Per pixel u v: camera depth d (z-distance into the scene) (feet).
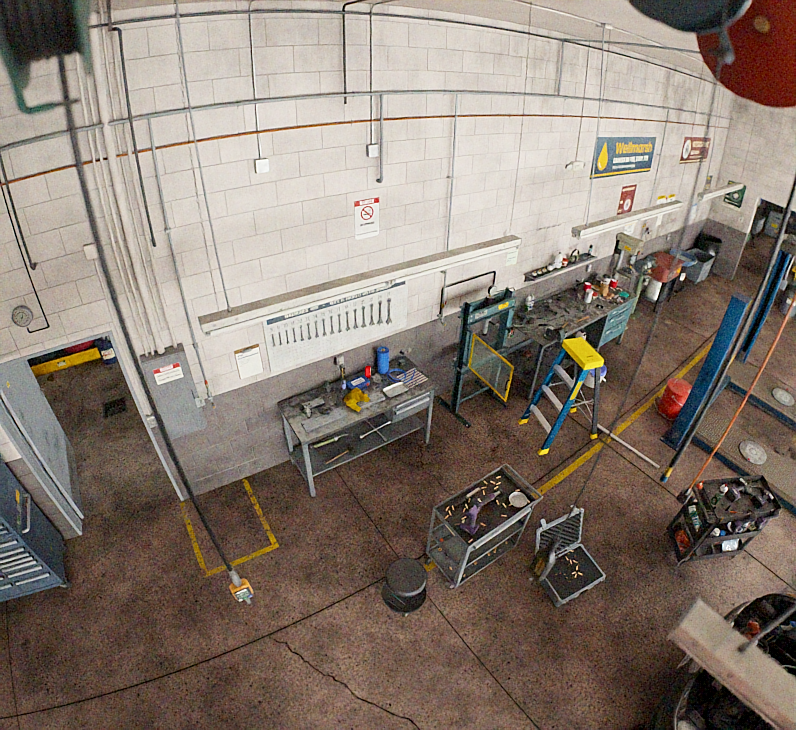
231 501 13.458
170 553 11.551
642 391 17.858
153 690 7.867
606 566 11.015
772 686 1.780
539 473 14.406
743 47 2.710
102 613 9.478
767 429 14.946
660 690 7.441
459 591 10.819
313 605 10.483
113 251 9.043
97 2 5.816
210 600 10.372
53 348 9.086
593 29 10.956
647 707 7.135
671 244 25.814
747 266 30.257
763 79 2.685
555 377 18.994
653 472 13.926
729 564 10.179
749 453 13.291
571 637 9.270
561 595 9.992
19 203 7.421
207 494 13.635
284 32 8.858
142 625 9.405
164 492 13.548
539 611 10.068
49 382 18.198
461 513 10.252
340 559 11.788
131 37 7.252
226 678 8.471
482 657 9.084
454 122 12.254
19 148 6.975
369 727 7.601
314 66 9.612
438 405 17.641
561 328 16.284
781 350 19.904
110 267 9.153
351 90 10.386
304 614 10.235
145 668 8.348
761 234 37.995
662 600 9.708
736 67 2.857
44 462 10.670
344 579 11.218
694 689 5.898
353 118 10.779
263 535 12.408
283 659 9.077
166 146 8.594
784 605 6.752
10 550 8.213
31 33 1.742
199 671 8.536
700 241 27.759
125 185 8.546
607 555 11.336
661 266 22.610
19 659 7.581
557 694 7.959
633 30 9.654
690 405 13.991
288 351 12.920
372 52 10.104
